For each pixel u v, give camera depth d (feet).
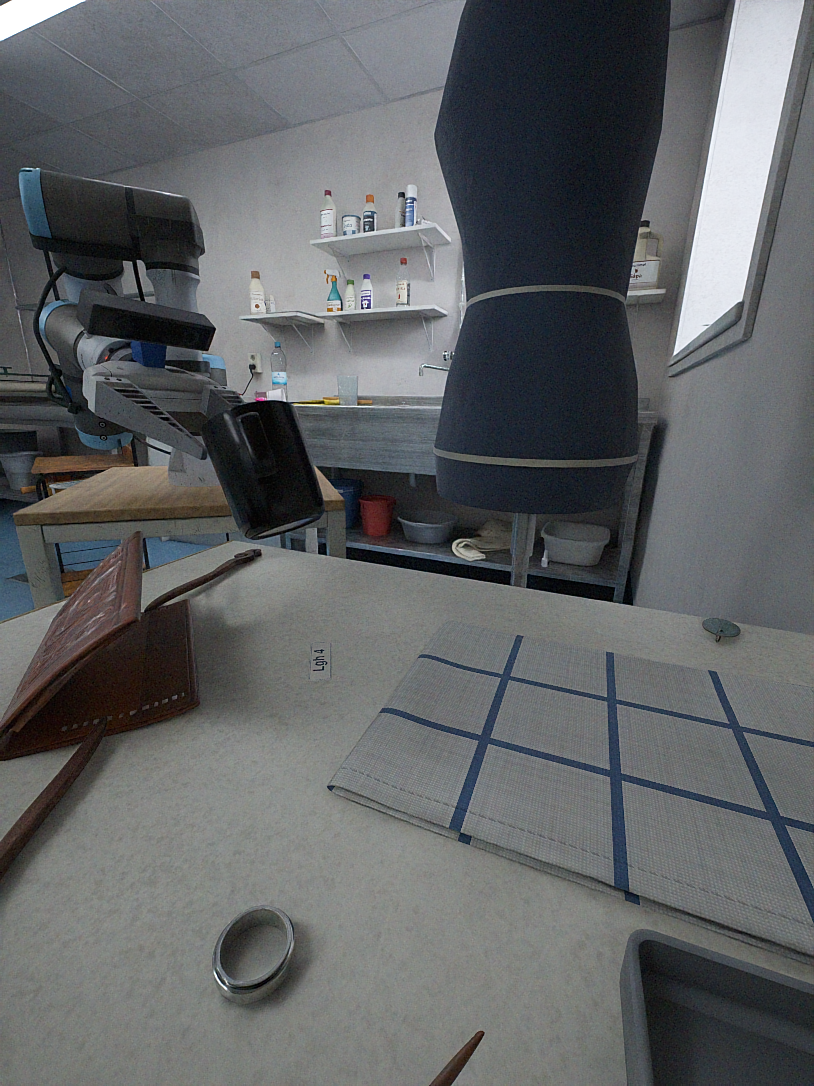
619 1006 0.454
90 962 0.483
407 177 8.075
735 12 4.860
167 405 1.615
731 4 5.498
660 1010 0.443
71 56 6.924
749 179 5.150
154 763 0.747
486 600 1.386
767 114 4.963
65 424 9.628
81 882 0.562
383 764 0.722
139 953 0.491
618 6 1.344
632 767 0.729
